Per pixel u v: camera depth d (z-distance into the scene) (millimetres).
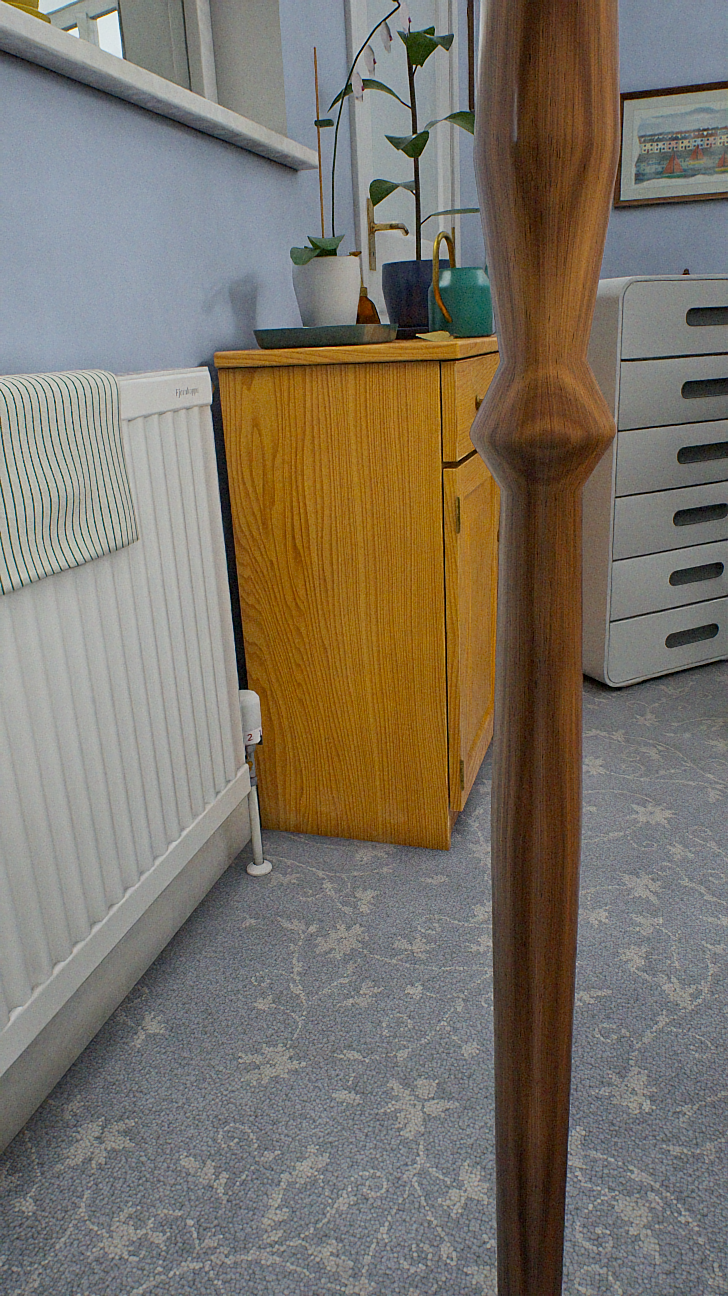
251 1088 1022
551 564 329
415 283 1726
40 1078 1012
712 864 1397
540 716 347
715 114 4145
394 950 1238
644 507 1947
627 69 4190
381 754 1444
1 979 832
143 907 1058
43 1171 931
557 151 279
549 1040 396
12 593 822
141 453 1006
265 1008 1143
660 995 1132
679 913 1286
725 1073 1011
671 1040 1061
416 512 1298
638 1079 1009
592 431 308
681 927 1257
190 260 1281
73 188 1021
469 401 1323
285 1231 857
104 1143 961
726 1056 1034
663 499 1965
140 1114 994
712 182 4233
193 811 1181
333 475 1316
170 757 1104
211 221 1334
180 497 1094
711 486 2020
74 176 1022
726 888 1337
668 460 1942
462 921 1292
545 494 322
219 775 1240
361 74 1944
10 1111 965
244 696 1337
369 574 1350
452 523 1290
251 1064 1056
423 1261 823
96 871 964
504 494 332
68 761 914
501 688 354
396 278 1738
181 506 1098
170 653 1091
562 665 342
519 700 348
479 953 1224
